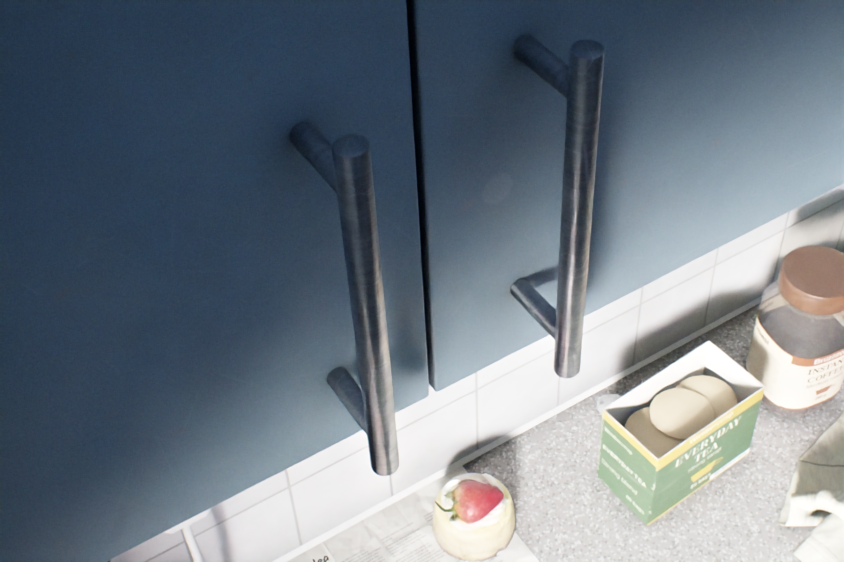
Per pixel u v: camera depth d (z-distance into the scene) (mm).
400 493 1190
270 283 453
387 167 451
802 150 613
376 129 436
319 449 533
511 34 446
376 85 423
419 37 421
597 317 1201
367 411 468
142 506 489
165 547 1031
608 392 1283
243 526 1077
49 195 374
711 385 1185
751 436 1203
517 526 1168
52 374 419
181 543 1041
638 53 494
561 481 1204
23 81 346
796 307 1163
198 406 471
